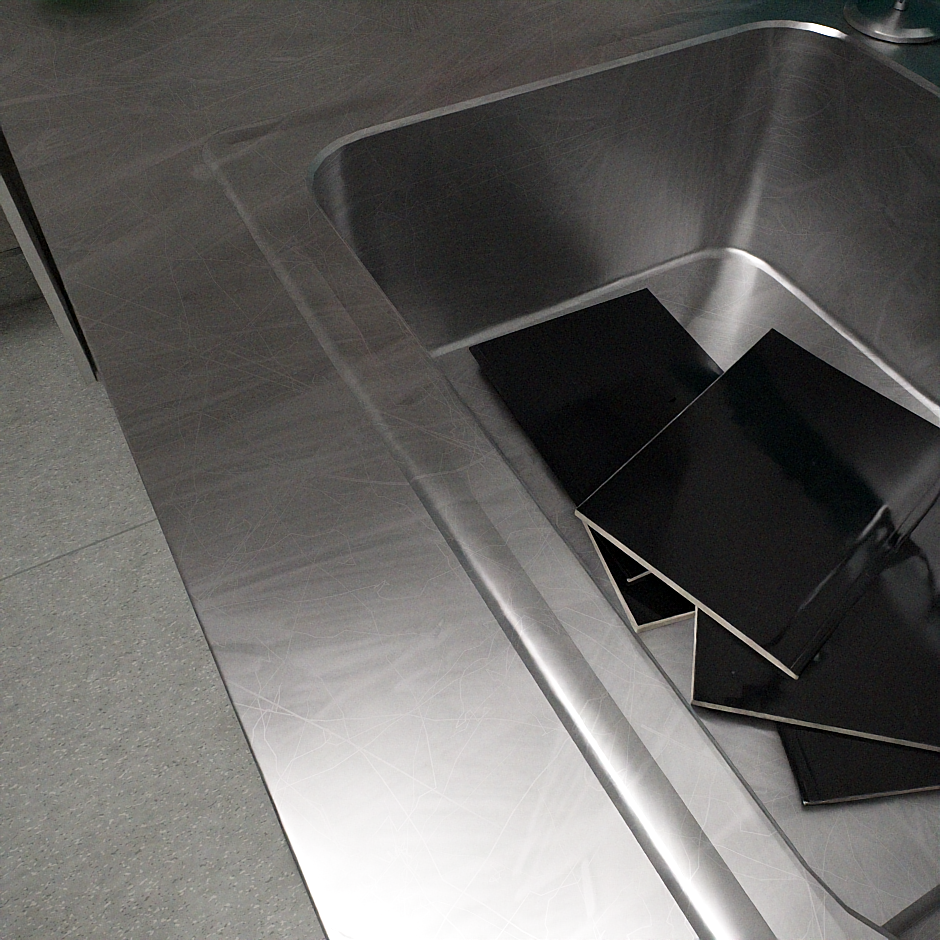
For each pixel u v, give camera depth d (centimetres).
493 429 58.0
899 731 43.2
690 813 25.8
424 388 36.5
